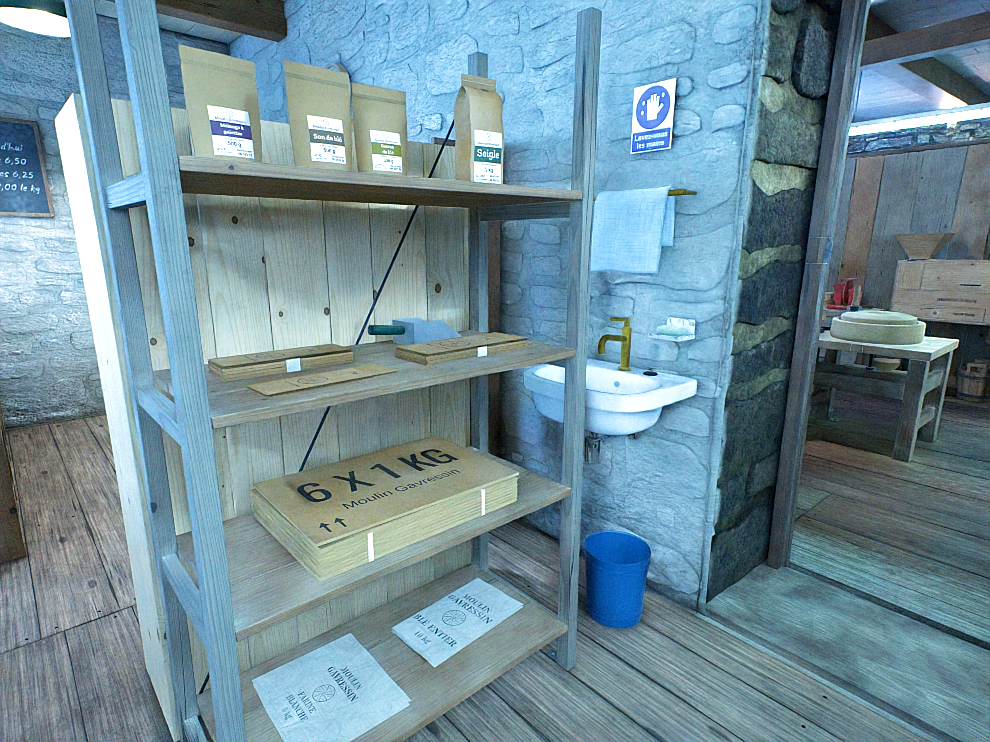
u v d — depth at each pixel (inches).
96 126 42.87
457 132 56.16
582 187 55.45
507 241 96.03
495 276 97.08
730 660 70.24
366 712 54.03
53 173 153.55
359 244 62.69
